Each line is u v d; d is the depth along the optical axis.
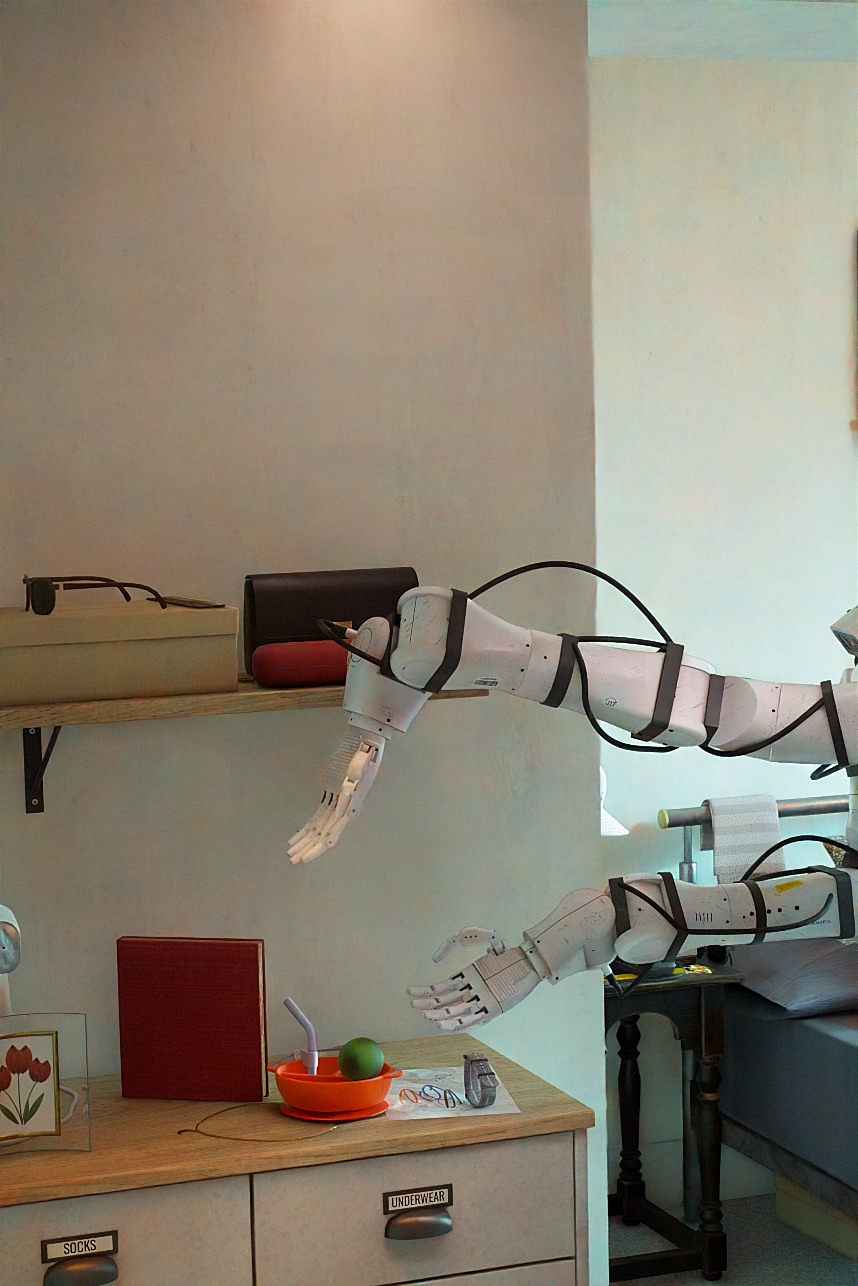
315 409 3.641
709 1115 5.189
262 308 3.602
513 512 3.759
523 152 3.717
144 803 3.604
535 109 3.717
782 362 5.625
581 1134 3.375
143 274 3.540
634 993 5.080
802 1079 5.133
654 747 3.122
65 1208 3.141
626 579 5.540
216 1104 3.434
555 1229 3.373
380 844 3.731
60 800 3.562
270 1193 3.232
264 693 3.399
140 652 3.367
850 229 5.654
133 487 3.560
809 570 5.691
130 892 3.608
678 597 5.586
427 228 3.676
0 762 3.529
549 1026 3.850
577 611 3.808
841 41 5.260
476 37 3.677
